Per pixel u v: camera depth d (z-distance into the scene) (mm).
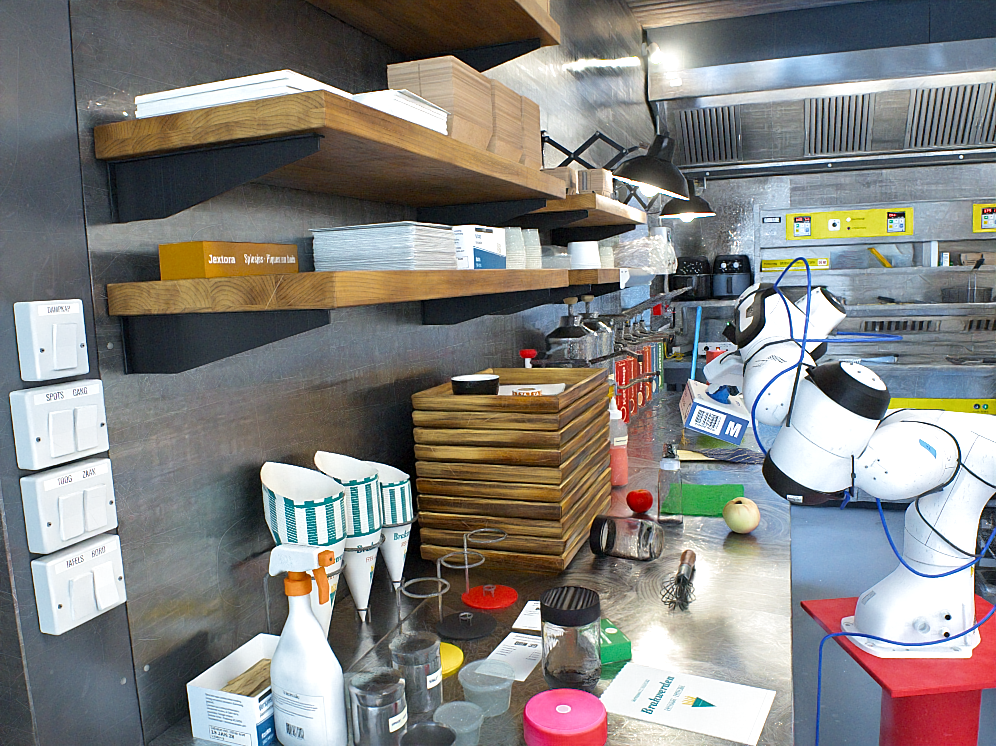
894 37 4144
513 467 1515
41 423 826
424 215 1754
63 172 882
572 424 1563
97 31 922
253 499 1216
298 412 1331
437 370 1865
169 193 923
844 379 1028
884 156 5111
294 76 858
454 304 1757
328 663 954
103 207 938
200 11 1091
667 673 1131
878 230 4818
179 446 1065
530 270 1464
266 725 988
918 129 4956
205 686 1037
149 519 1012
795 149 5270
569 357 2482
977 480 1190
